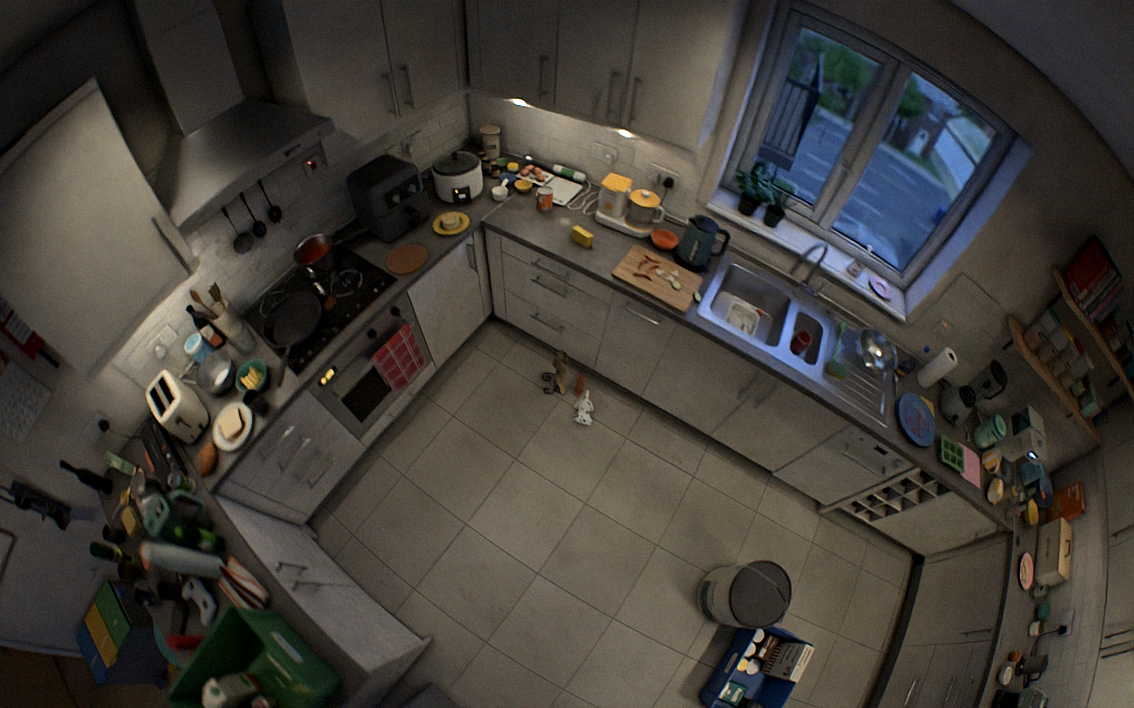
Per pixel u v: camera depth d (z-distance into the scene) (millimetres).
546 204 1849
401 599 1670
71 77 383
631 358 1986
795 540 1845
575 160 2000
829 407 1357
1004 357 1065
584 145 1895
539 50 1299
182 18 533
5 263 330
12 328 474
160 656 1072
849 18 775
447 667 1490
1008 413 1160
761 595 1370
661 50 1065
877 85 995
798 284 1617
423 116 1868
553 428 2236
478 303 2285
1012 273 868
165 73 599
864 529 1836
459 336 2284
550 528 1923
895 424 1279
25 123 303
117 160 567
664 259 1706
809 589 1672
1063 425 858
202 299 1285
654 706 1382
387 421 2030
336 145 1244
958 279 1094
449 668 1488
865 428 1291
